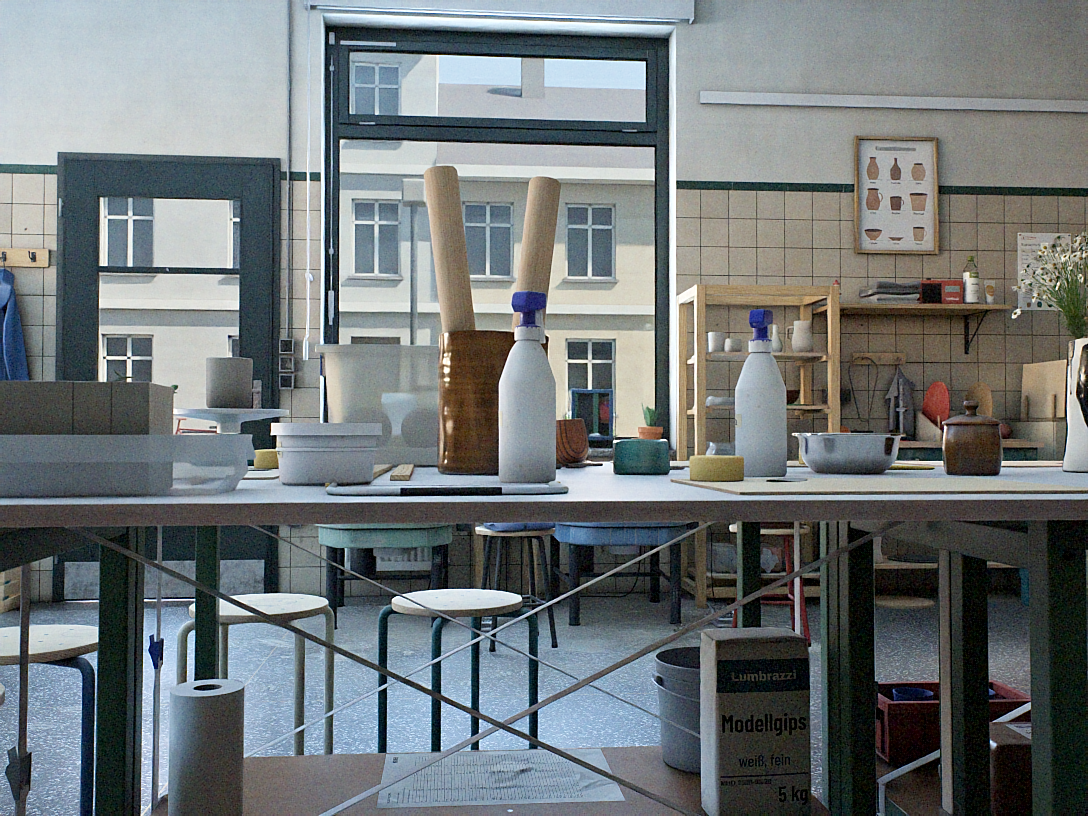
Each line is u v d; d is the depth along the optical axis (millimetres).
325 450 1225
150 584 5313
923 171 5754
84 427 1032
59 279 5329
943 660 1369
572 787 1880
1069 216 5826
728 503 986
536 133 5746
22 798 1221
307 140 5353
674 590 4679
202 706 1623
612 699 3361
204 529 2066
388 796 1834
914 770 1984
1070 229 5825
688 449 5606
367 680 3617
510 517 967
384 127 5674
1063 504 1015
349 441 1238
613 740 2915
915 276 5740
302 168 5462
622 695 3412
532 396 1302
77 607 5140
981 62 5802
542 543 4198
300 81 5472
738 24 5686
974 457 1551
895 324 5726
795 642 1729
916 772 1972
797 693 1720
